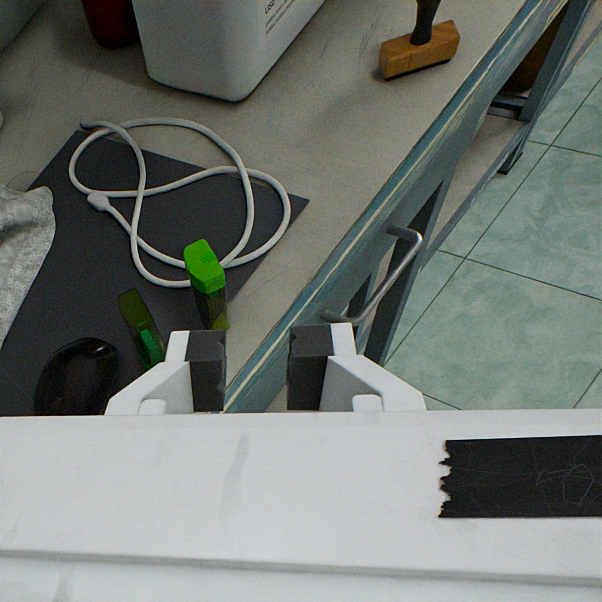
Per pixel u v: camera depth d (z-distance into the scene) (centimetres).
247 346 44.2
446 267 131.1
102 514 9.0
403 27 49.0
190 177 49.8
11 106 60.8
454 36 44.6
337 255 44.3
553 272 123.7
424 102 46.1
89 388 43.4
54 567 8.7
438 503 8.0
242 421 9.9
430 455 8.6
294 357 12.4
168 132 53.2
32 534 8.9
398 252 75.8
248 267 46.0
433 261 132.5
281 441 9.4
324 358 12.3
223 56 47.1
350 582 7.7
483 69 45.4
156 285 48.1
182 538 8.4
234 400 43.7
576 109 133.3
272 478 8.9
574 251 123.7
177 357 13.1
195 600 7.9
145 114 54.8
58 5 63.6
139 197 50.0
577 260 123.0
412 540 7.7
